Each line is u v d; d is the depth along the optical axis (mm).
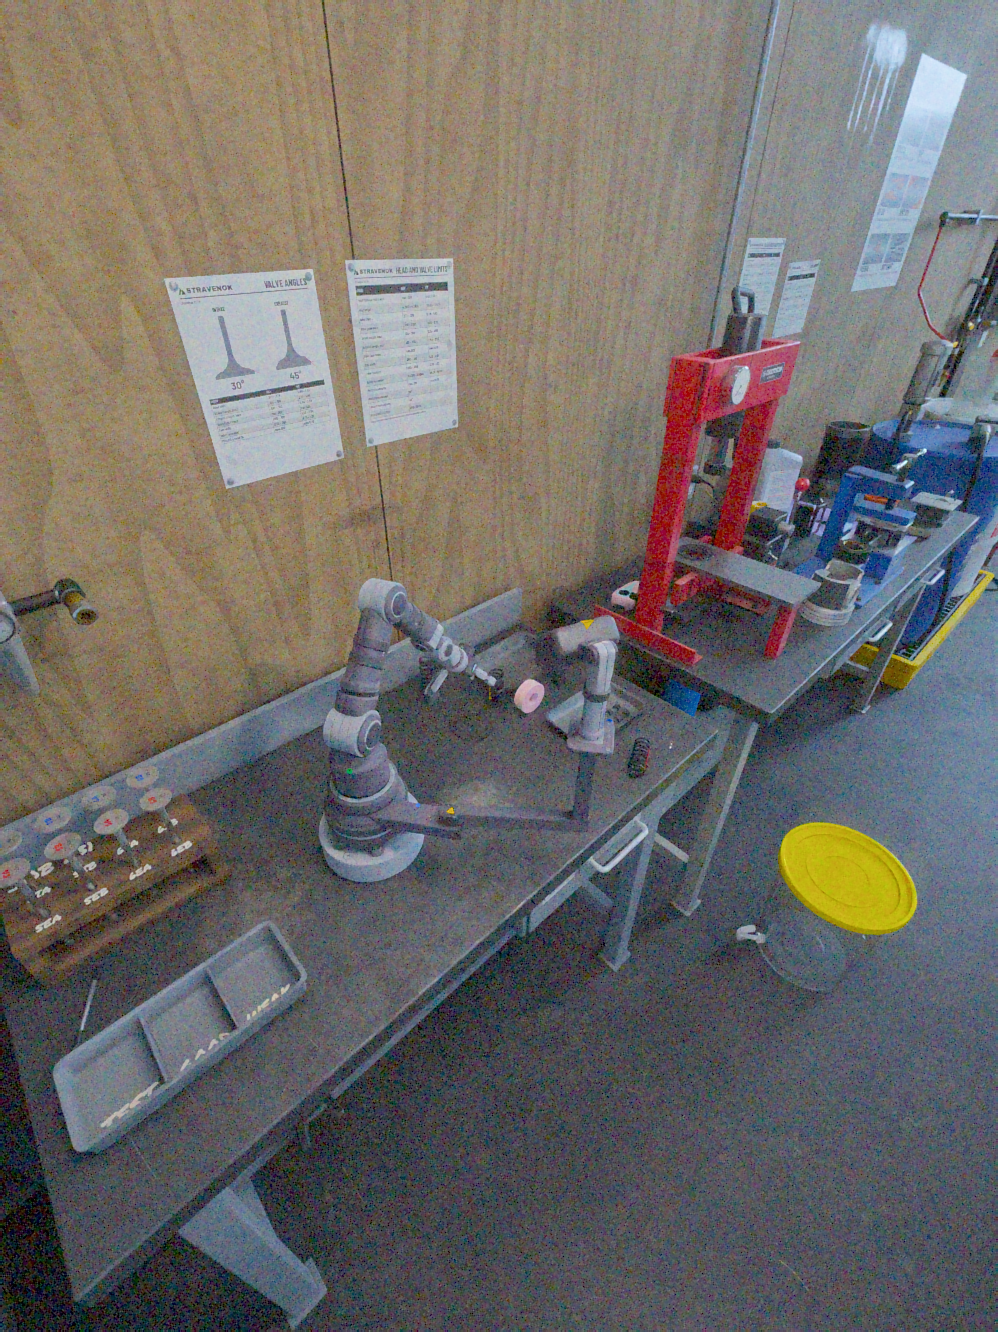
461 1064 1524
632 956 1750
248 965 829
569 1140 1395
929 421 2722
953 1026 1591
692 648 1463
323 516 1073
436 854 980
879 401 2832
